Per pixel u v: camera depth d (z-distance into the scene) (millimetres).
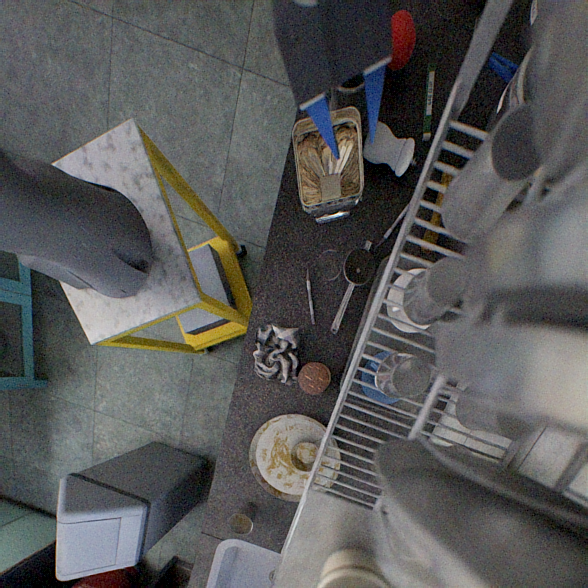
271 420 851
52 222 526
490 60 562
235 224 1380
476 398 181
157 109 1261
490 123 579
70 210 560
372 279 717
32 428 1890
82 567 1198
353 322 755
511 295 134
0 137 1355
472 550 173
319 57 282
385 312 739
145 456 1611
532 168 270
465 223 347
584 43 111
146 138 706
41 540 1868
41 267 688
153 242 748
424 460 276
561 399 100
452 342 143
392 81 592
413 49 573
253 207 1350
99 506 1145
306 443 880
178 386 1690
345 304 716
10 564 1662
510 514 245
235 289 1286
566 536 243
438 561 129
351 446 875
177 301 792
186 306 796
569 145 156
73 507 1093
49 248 558
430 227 374
